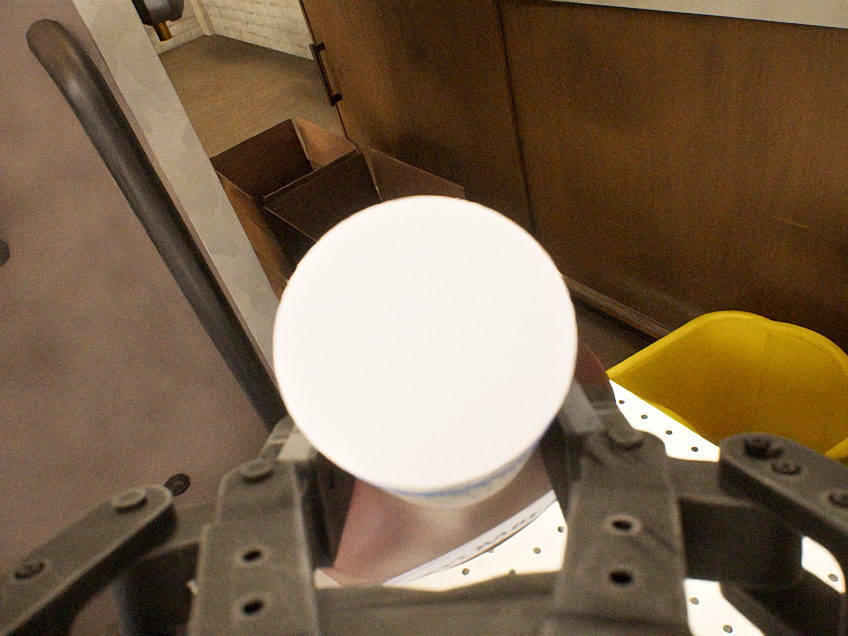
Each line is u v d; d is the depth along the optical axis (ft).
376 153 5.641
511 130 5.157
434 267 0.285
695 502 0.300
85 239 1.907
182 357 2.255
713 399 4.033
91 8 1.674
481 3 4.622
